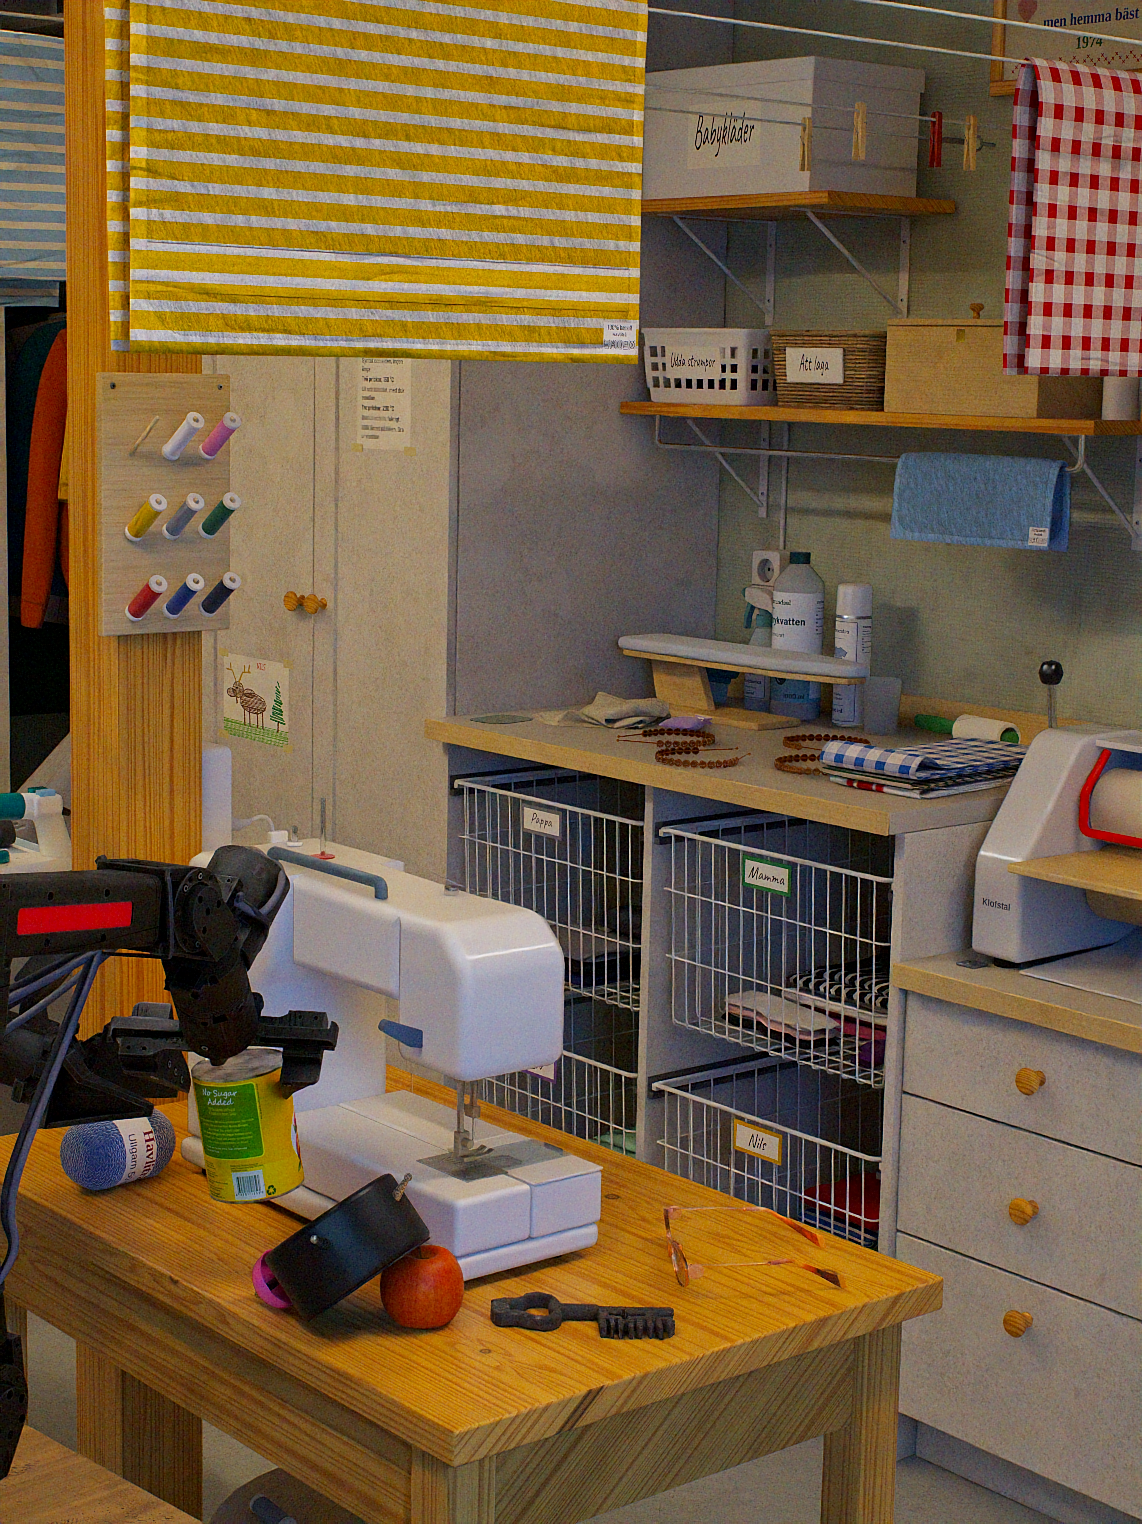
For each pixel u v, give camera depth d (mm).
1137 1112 3042
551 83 2096
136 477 2374
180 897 1750
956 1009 3253
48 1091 1698
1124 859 3247
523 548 4095
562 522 4140
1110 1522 3203
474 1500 1781
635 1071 4383
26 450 5109
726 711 4081
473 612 4047
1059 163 2820
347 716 4267
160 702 2438
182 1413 2565
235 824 2553
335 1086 2224
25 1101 1945
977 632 3937
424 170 2027
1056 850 3267
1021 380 3533
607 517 4201
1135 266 2929
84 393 2408
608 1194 2234
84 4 2348
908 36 3946
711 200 3907
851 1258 2087
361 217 1994
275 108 1929
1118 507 3641
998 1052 3204
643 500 4246
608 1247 2100
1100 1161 3092
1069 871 3162
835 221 4097
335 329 1992
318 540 4276
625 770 3645
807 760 3672
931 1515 3278
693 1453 1935
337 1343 1884
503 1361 1857
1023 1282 3204
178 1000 1833
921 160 3946
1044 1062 3147
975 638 3942
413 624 4101
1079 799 3283
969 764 3433
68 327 2421
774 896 3844
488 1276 2028
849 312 4090
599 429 4164
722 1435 1953
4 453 4971
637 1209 2196
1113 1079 3066
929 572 4004
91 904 1669
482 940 1985
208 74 1888
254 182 1925
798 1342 1947
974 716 3822
